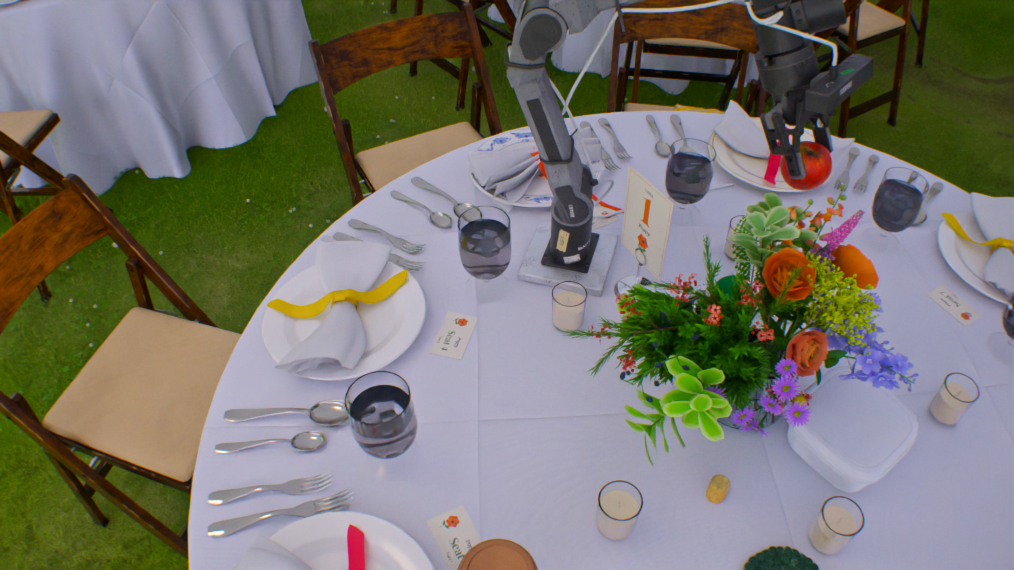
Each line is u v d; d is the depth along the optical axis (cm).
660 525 83.5
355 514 82.6
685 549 81.2
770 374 82.3
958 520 81.9
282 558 75.4
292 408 94.1
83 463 124.5
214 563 79.9
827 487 86.3
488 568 71.4
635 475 88.4
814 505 84.6
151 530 136.5
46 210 128.7
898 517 82.8
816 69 82.9
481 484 87.8
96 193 253.4
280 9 279.5
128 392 133.6
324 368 97.4
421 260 116.6
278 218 243.2
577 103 293.6
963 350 101.5
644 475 88.4
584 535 82.8
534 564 71.9
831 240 83.9
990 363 99.6
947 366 99.4
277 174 261.6
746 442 91.4
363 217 124.6
